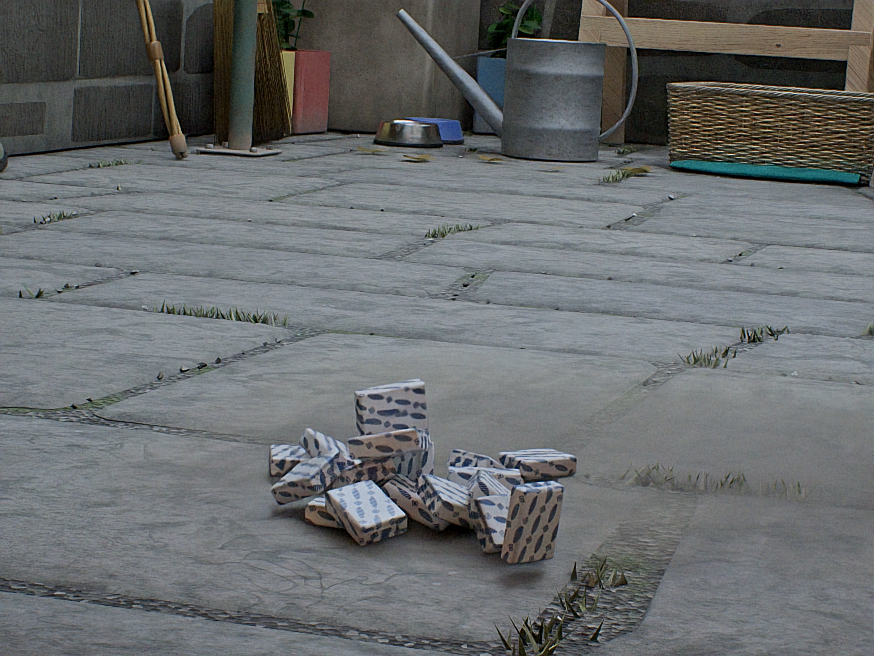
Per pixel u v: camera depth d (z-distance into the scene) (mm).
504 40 4861
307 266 2339
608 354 1870
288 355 1761
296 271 2290
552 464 1334
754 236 2924
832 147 3953
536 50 4097
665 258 2637
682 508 1313
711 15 4800
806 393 1714
